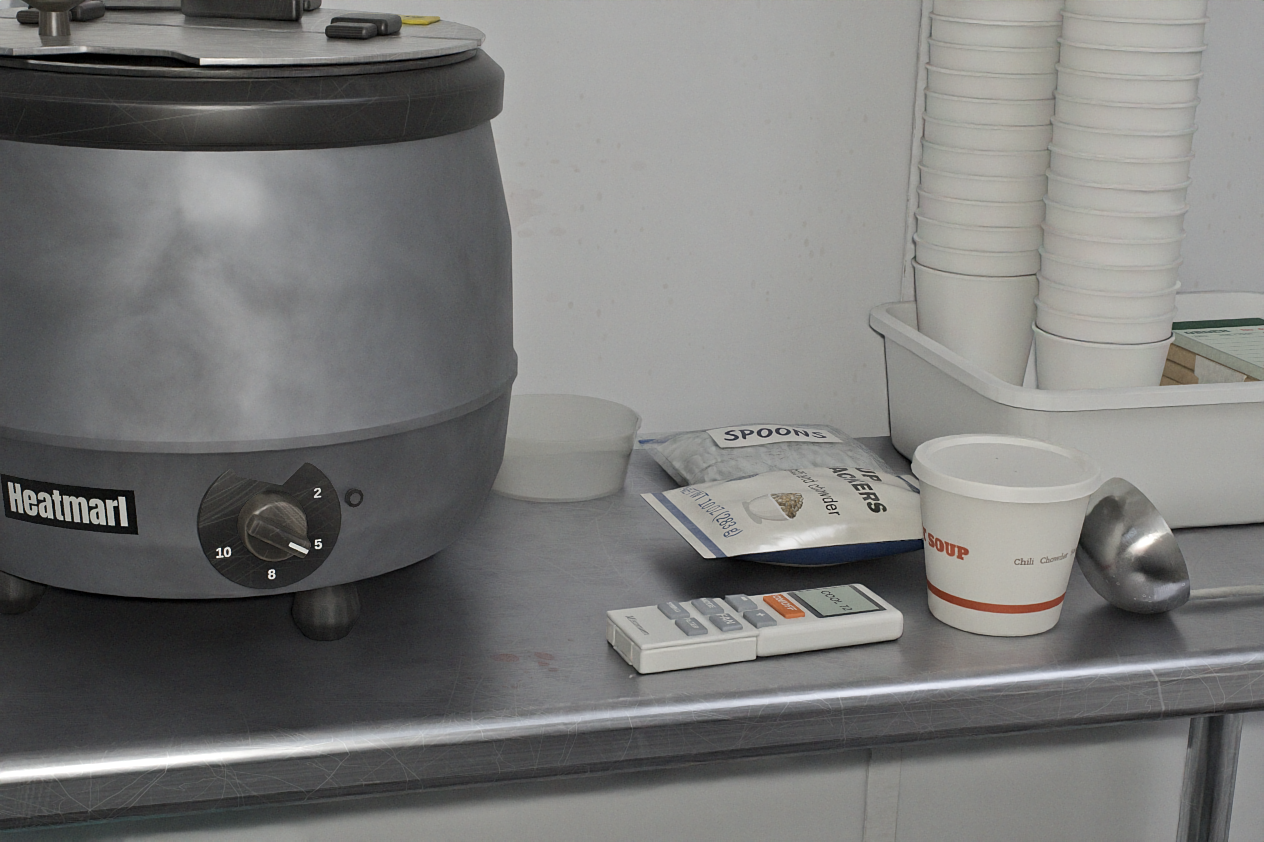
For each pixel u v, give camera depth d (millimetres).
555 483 1357
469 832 1534
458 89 1037
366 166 1004
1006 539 1093
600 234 1431
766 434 1363
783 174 1456
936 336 1404
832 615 1094
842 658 1081
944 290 1387
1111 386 1304
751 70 1427
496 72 1094
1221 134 1543
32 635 1077
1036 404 1233
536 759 1006
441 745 990
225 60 962
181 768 956
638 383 1470
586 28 1387
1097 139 1264
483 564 1203
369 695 1016
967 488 1086
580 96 1399
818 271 1484
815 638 1084
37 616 1103
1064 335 1306
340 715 992
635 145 1420
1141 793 1695
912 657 1086
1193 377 1430
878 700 1051
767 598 1109
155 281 972
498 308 1103
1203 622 1149
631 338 1459
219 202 973
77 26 1081
